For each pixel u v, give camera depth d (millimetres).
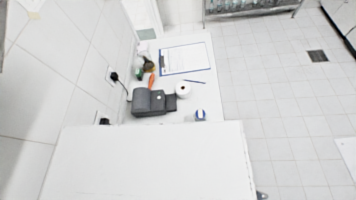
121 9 930
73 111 512
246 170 299
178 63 946
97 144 376
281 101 1593
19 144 345
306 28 1968
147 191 311
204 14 2060
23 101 360
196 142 340
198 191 296
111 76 734
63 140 397
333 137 1361
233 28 2180
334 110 1463
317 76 1649
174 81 895
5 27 203
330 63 1692
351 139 1317
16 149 338
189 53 968
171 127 365
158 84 904
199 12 2222
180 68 926
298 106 1541
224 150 322
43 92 412
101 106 669
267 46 1941
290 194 1231
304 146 1371
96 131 393
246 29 2131
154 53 1024
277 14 2165
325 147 1337
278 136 1446
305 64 1738
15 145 337
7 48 334
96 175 342
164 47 1034
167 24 2416
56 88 453
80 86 552
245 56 1927
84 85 572
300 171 1290
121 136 376
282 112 1541
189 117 780
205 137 341
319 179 1241
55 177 355
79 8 570
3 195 306
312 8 2109
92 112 607
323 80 1617
